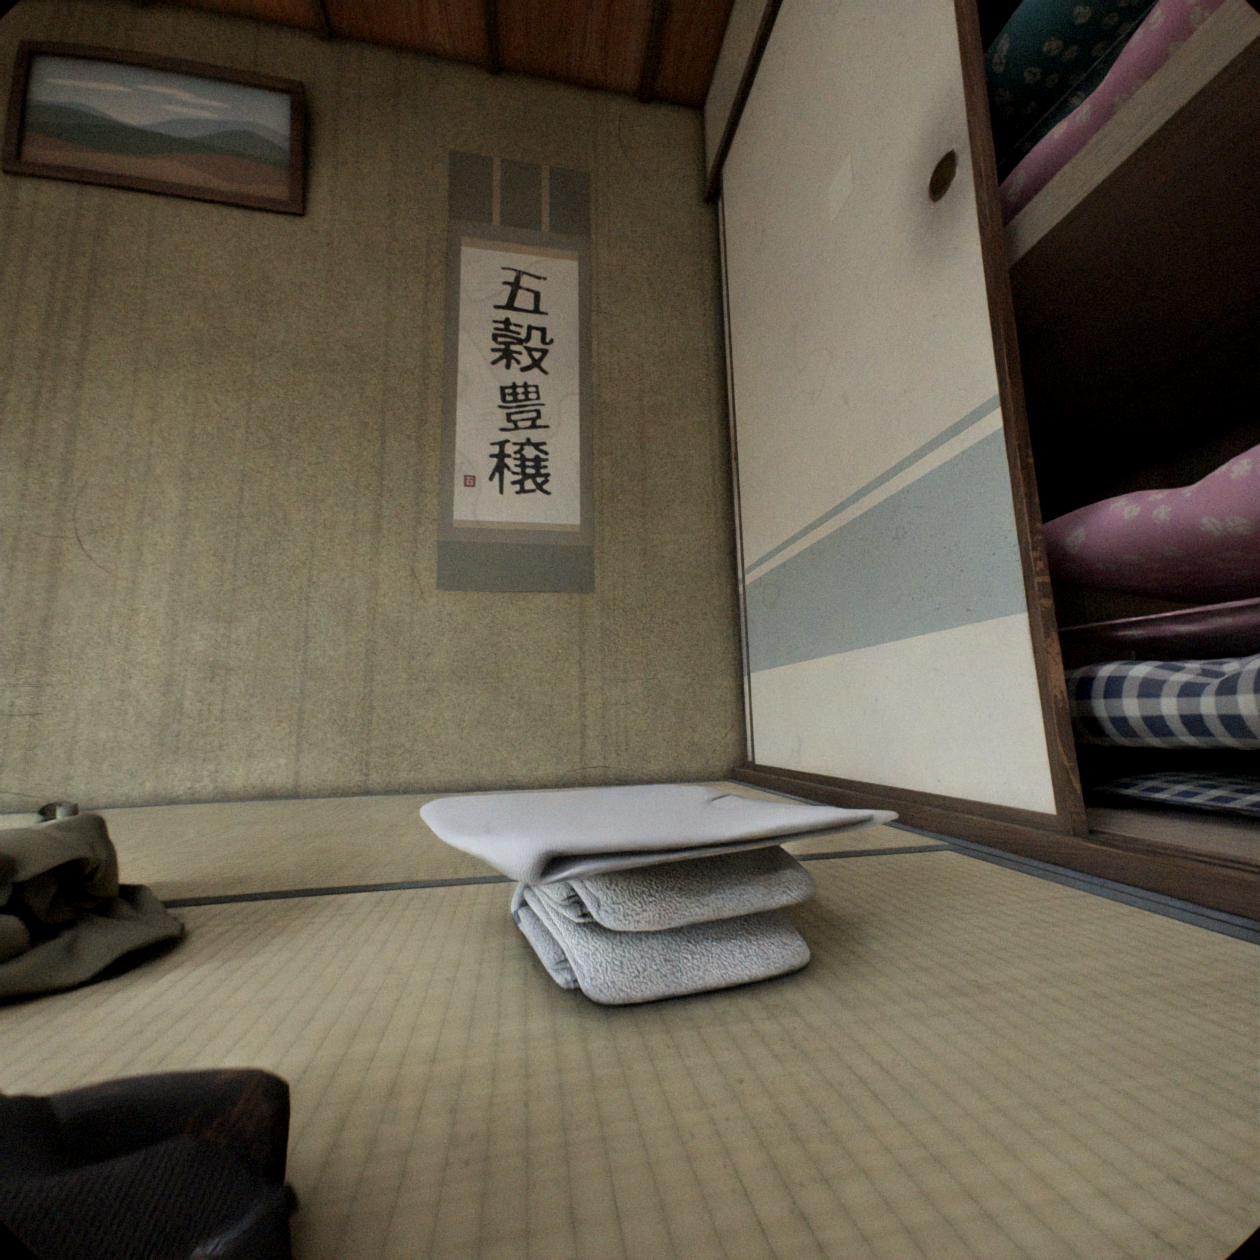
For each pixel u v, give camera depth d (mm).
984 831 696
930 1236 183
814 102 1165
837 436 1061
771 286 1352
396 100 1681
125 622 1334
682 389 1698
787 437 1263
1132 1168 208
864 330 980
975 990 338
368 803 1213
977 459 733
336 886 588
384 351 1552
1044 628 638
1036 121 936
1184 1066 267
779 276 1310
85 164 1485
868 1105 241
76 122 1487
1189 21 644
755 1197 197
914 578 848
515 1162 215
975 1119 233
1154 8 677
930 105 833
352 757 1373
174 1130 165
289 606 1403
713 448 1684
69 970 379
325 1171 214
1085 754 1010
